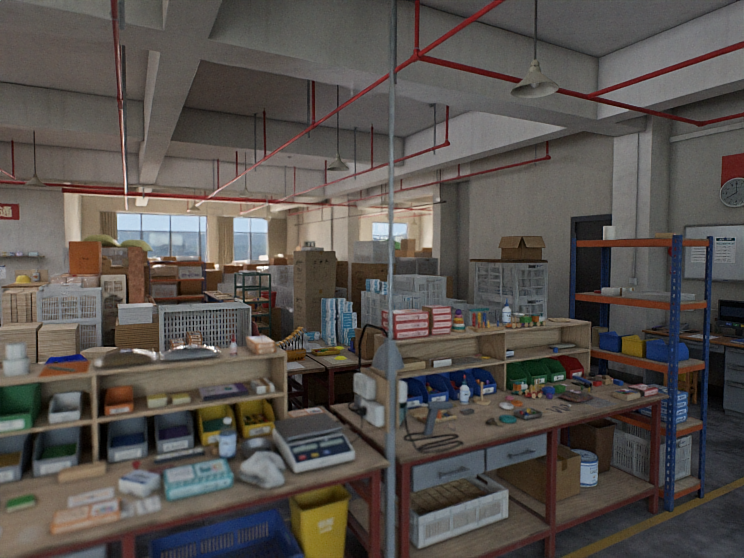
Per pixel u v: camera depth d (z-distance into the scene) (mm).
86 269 7998
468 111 7283
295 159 11139
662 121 5739
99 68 5617
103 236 11921
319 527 2130
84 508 1577
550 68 4903
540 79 2913
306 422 2142
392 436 2028
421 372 2710
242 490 1753
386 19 3971
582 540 2708
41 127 6297
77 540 1461
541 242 5104
